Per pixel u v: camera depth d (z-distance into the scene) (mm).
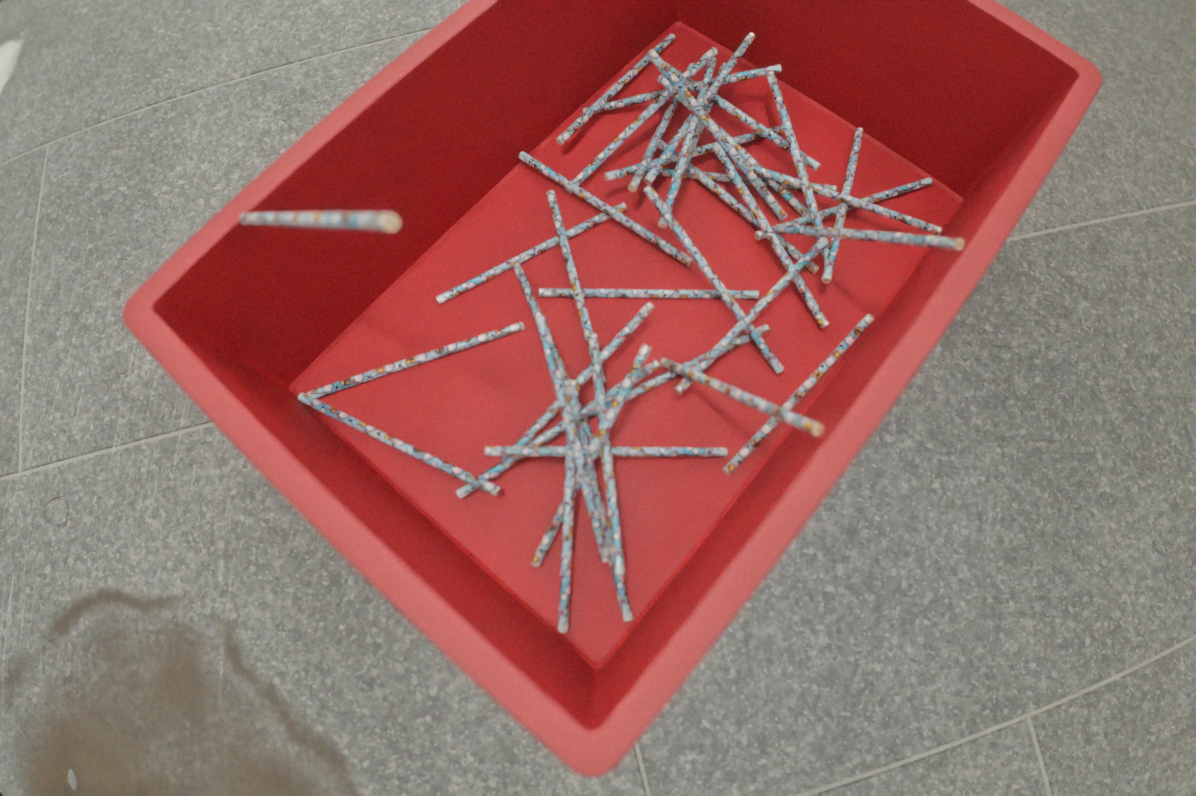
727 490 454
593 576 438
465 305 501
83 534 457
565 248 499
